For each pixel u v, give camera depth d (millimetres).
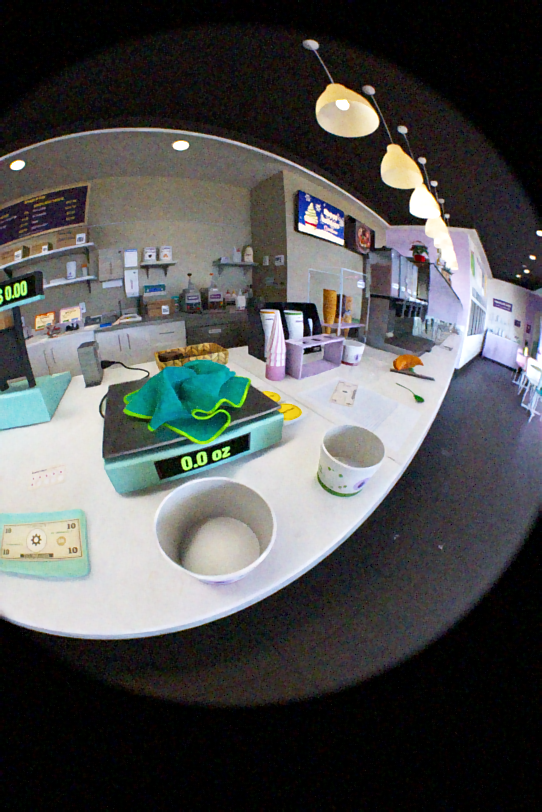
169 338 1880
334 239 2356
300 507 231
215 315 2004
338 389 543
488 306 3117
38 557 100
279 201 2013
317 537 183
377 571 504
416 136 542
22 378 1258
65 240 1454
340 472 219
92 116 573
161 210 2019
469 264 1727
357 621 288
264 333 780
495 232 983
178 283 2437
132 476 238
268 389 547
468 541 329
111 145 979
